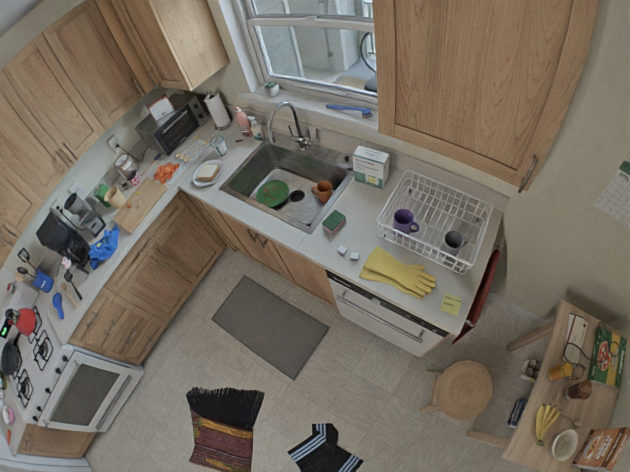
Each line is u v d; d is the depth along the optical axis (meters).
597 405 0.761
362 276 1.179
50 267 1.552
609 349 0.853
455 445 1.422
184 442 1.680
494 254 1.265
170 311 2.074
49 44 0.823
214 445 1.627
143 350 1.940
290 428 1.676
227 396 1.832
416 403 1.630
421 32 0.570
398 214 1.198
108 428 1.753
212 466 1.543
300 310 2.080
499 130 0.655
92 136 1.320
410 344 1.541
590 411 0.763
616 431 0.521
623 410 0.632
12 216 1.025
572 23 0.306
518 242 1.303
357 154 1.290
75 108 1.153
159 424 1.764
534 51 0.427
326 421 1.670
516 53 0.462
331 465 1.505
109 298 1.528
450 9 0.476
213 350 2.035
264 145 1.690
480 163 0.777
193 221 1.939
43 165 1.116
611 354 0.835
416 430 1.536
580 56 0.348
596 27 0.383
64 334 1.258
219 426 1.697
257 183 1.773
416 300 1.092
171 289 2.004
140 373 1.911
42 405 1.111
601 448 0.541
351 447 1.553
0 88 0.693
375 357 1.840
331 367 1.855
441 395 1.254
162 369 2.001
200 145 1.818
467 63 0.566
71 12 0.822
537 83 0.481
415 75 0.687
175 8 1.018
